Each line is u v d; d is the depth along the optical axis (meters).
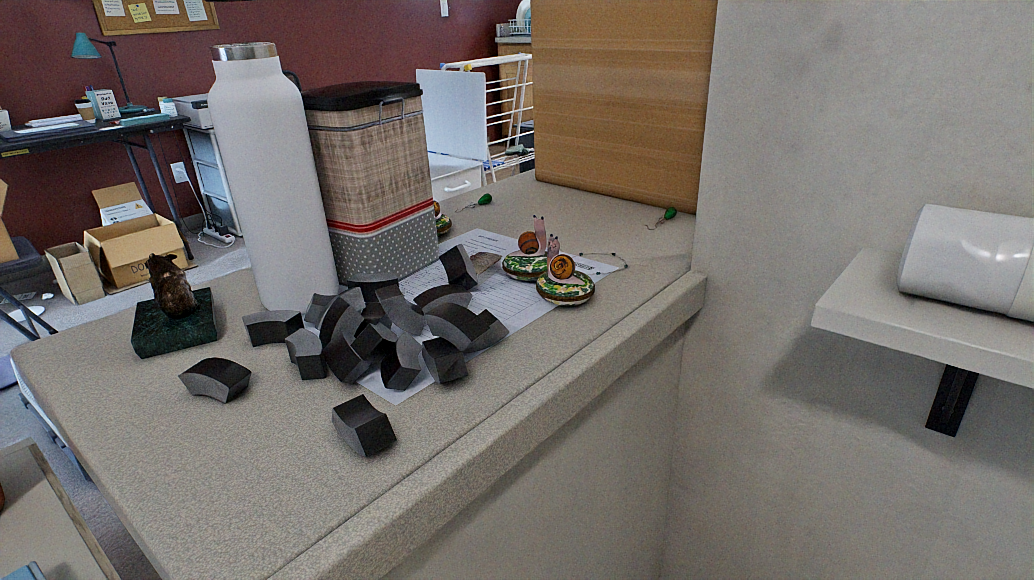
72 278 2.654
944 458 0.510
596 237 0.696
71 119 2.820
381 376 0.427
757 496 0.657
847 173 0.478
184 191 3.510
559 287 0.532
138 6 3.076
